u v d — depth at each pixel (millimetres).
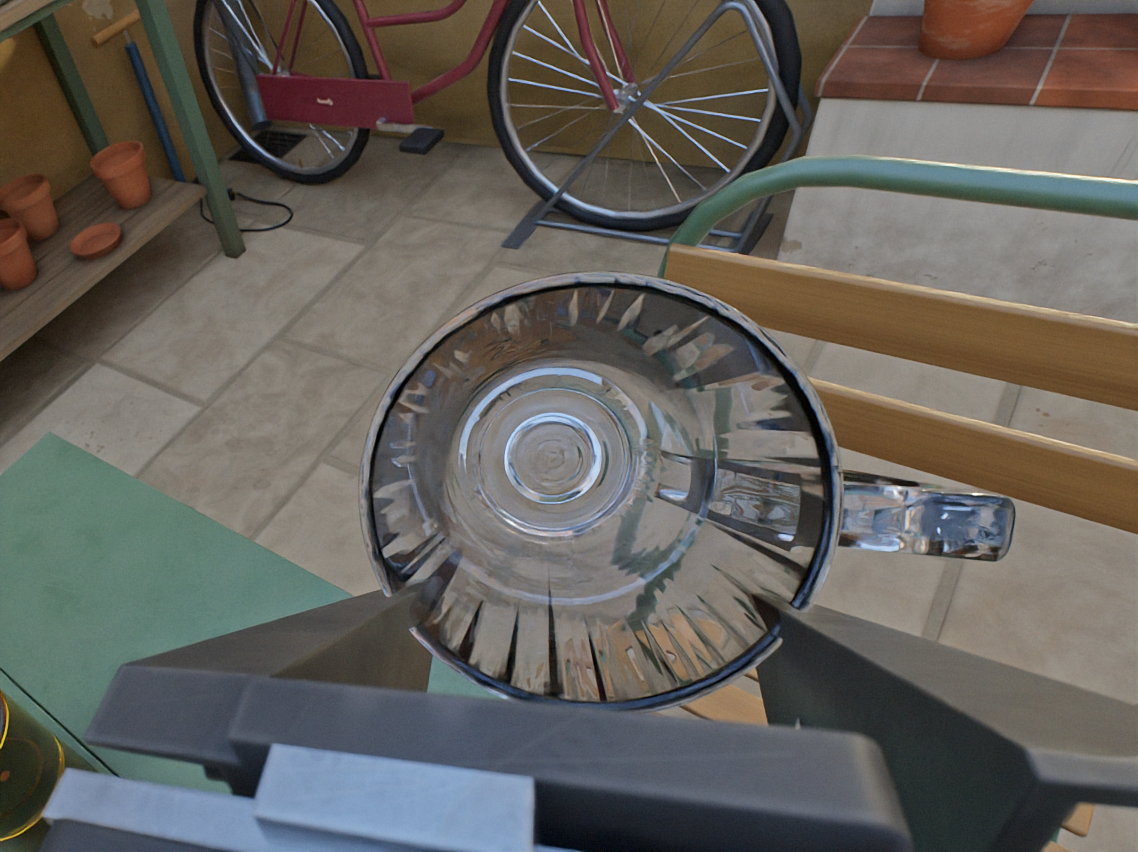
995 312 414
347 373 1805
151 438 1832
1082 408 1262
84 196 2291
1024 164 1195
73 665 528
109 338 2178
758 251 1720
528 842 55
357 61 2013
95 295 2363
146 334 2141
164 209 2093
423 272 1997
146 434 1847
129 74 2403
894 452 500
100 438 1883
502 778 59
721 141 1919
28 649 548
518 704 64
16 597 585
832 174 433
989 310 415
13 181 2142
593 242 1897
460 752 62
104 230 2071
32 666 537
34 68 2165
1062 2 1224
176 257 2391
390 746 64
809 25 1644
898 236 1375
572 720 61
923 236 1351
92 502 634
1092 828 903
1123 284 1222
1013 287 1319
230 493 1642
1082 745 56
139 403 1937
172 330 2121
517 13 1663
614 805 58
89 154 2392
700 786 55
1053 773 54
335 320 1958
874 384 1400
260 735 68
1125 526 437
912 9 1342
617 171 2077
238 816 68
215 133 2748
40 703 514
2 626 569
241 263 2264
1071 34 1180
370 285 2020
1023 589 1099
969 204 1276
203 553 566
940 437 473
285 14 2488
